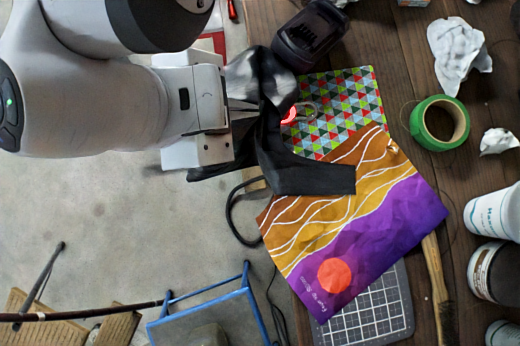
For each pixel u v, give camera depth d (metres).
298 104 0.715
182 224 1.583
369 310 0.630
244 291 1.085
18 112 0.263
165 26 0.271
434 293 0.625
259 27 0.764
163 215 1.593
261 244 1.561
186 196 1.611
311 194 0.679
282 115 0.675
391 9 0.772
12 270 1.537
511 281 0.553
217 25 0.874
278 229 0.671
